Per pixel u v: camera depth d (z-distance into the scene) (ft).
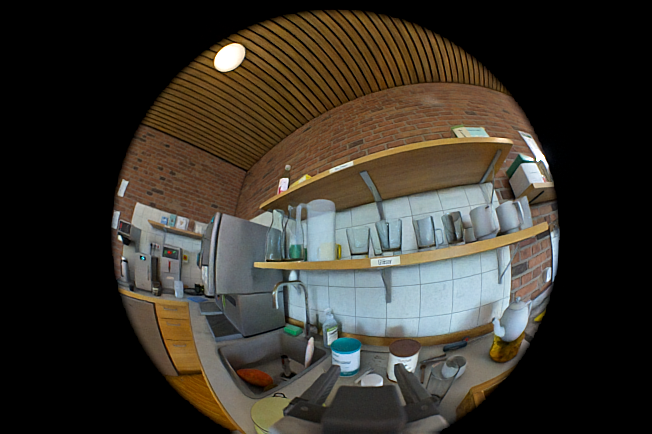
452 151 0.879
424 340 1.240
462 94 1.165
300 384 0.769
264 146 4.947
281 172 3.936
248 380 0.804
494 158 0.654
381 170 1.364
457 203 1.433
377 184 1.640
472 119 1.179
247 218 4.616
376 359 1.207
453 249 0.723
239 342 1.306
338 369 0.358
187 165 3.161
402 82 2.176
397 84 2.270
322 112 3.702
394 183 1.597
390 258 0.957
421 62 1.080
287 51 1.101
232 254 1.735
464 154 0.851
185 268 3.097
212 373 0.442
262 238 2.301
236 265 1.762
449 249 0.740
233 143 4.214
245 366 1.134
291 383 0.762
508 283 0.714
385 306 1.711
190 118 1.791
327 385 0.229
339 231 2.362
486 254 1.072
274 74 1.844
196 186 3.785
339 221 2.403
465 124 1.315
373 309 1.787
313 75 2.168
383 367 1.011
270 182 4.185
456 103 1.357
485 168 0.893
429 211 1.659
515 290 0.585
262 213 3.999
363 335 1.728
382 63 1.590
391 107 2.343
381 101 2.535
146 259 1.047
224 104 2.202
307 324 1.928
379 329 1.655
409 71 1.615
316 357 1.553
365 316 1.817
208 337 1.068
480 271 1.086
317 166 3.065
